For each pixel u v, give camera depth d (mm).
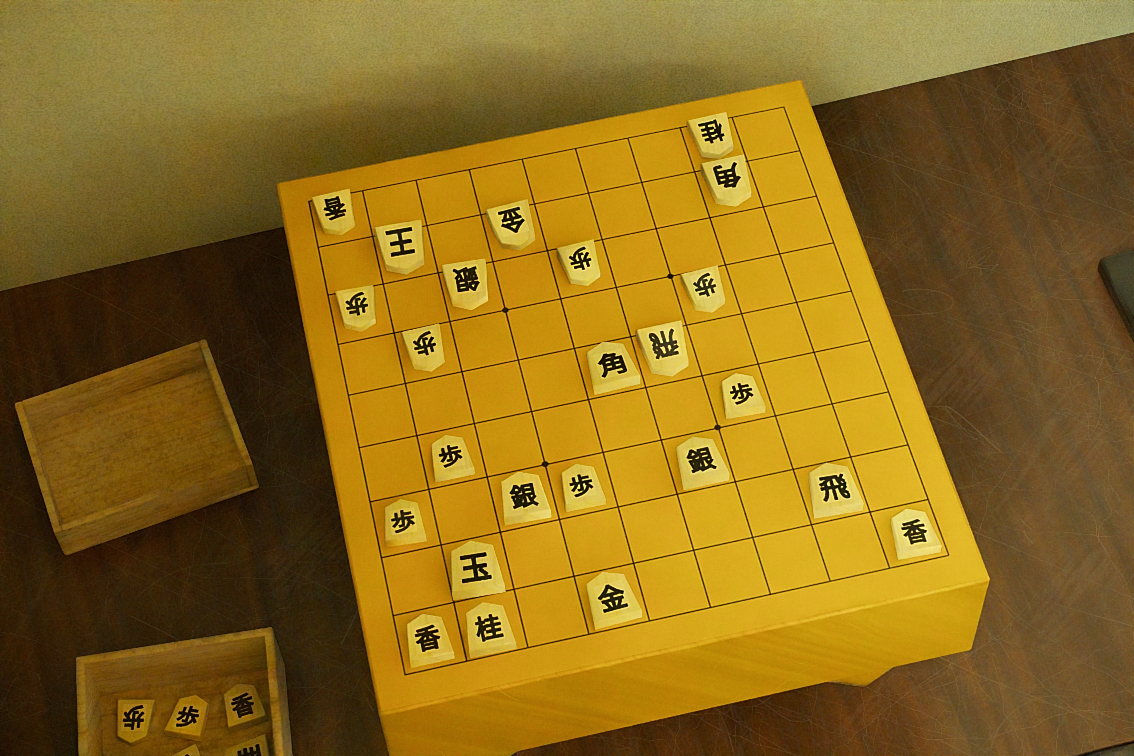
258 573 1369
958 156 1531
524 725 1188
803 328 1262
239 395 1442
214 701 1316
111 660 1286
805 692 1311
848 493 1192
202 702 1311
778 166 1328
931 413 1416
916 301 1465
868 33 1512
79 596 1364
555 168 1333
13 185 1414
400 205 1321
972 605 1190
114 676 1303
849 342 1256
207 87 1386
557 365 1254
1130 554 1355
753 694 1223
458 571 1174
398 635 1163
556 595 1173
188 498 1380
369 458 1224
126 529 1381
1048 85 1564
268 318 1475
